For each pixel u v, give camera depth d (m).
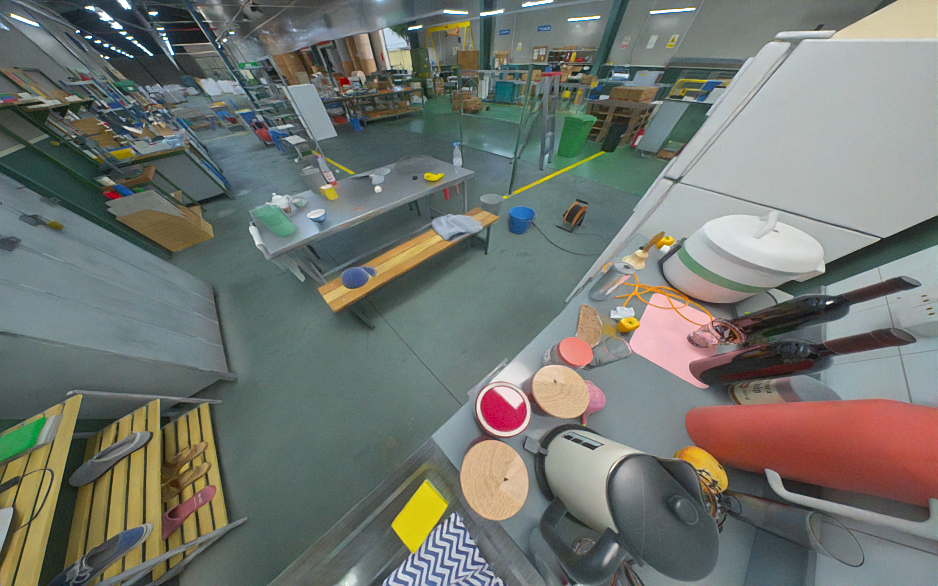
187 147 2.764
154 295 1.180
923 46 0.345
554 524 0.297
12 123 1.581
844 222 0.523
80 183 1.795
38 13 3.572
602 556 0.200
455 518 0.392
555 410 0.360
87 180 1.814
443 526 0.386
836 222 0.532
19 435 0.615
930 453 0.183
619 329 0.566
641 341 0.556
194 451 0.978
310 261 1.831
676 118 3.193
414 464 0.449
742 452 0.328
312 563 0.354
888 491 0.208
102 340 0.805
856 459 0.220
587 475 0.266
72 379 0.771
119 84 3.982
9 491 0.550
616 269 0.531
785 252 0.448
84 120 2.202
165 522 0.777
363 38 12.561
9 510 0.507
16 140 1.487
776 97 0.485
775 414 0.300
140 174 2.095
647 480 0.225
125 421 0.886
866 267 0.520
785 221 0.598
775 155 0.540
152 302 1.136
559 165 3.509
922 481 0.185
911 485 0.191
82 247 0.993
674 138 3.377
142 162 2.347
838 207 0.516
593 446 0.302
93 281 0.931
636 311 0.620
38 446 0.614
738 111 0.545
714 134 0.598
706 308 0.618
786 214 0.589
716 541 0.194
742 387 0.441
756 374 0.377
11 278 0.688
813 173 0.514
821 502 0.241
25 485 0.559
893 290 0.317
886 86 0.388
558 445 0.368
